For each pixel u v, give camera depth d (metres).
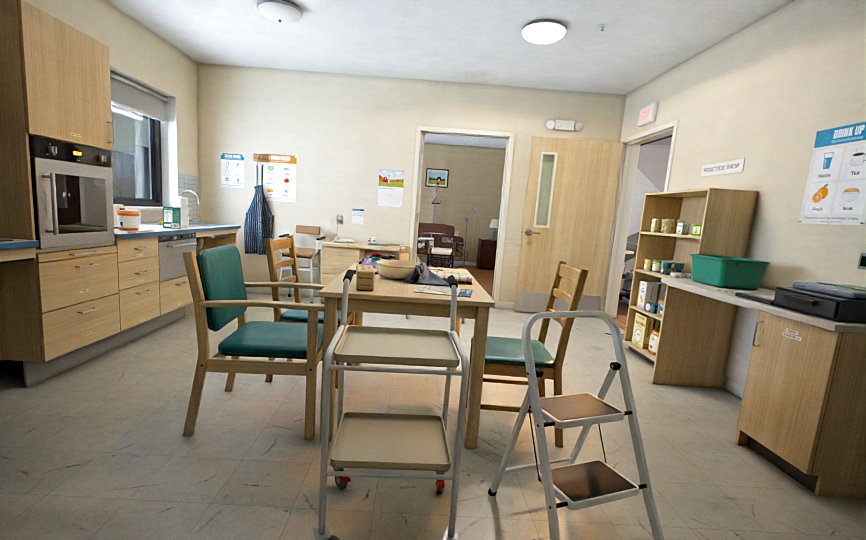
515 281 5.674
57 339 2.614
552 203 5.362
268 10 3.460
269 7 3.431
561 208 5.373
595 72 4.605
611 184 5.338
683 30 3.505
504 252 5.613
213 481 1.827
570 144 5.255
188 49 4.732
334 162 5.401
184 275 4.026
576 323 5.179
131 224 3.354
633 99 5.139
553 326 4.952
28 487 1.712
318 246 5.560
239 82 5.237
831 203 2.597
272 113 5.298
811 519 1.852
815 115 2.744
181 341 3.566
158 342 3.503
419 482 1.919
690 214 3.895
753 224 3.186
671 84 4.368
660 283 4.024
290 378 2.964
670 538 1.679
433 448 1.580
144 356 3.180
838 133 2.583
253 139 5.342
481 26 3.676
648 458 2.252
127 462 1.915
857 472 2.007
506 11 3.381
